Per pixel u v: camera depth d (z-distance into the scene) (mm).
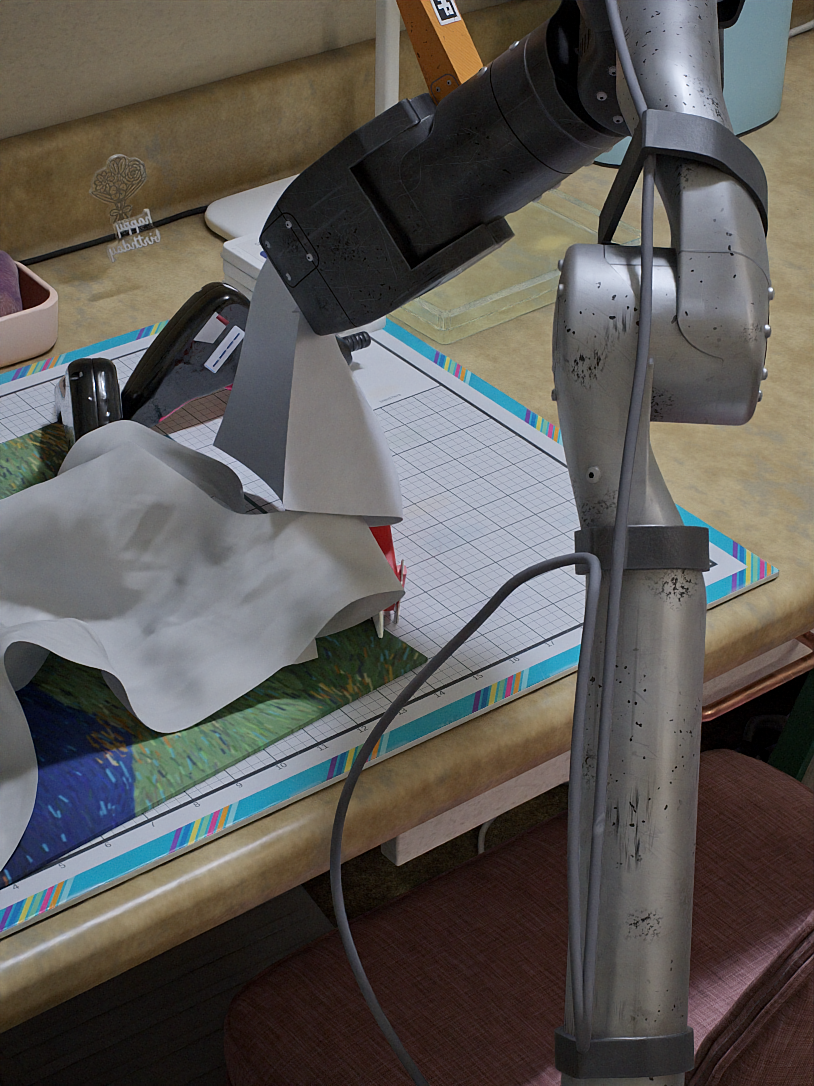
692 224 842
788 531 1375
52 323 1525
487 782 1219
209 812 1145
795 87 1935
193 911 1118
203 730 1193
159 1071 1870
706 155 841
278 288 1231
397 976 1488
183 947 1960
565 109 1055
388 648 1255
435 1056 1431
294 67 1732
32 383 1492
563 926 1529
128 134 1657
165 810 1146
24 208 1630
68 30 1611
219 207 1697
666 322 838
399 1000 1470
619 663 844
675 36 880
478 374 1525
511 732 1218
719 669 1308
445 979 1486
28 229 1640
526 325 1582
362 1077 1418
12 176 1612
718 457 1443
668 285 842
